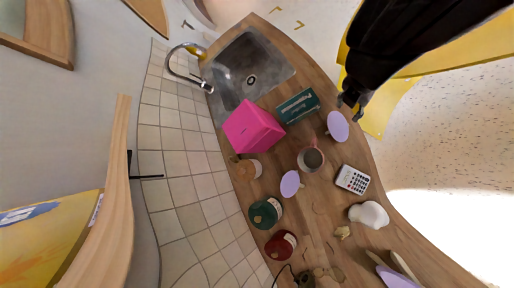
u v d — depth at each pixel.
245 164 0.495
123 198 0.119
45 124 0.217
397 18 0.061
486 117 0.670
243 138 0.365
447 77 0.717
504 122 0.658
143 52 0.455
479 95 0.681
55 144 0.211
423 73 0.300
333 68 1.128
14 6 0.285
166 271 0.225
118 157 0.132
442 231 0.706
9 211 0.125
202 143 0.583
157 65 0.502
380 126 0.862
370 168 0.319
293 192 0.408
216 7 2.586
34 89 0.234
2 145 0.196
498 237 0.664
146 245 0.224
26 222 0.126
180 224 0.334
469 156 0.675
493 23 0.282
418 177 0.727
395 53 0.078
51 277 0.126
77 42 0.314
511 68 0.672
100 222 0.103
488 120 0.668
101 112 0.263
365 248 0.295
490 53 0.276
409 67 0.310
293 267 0.420
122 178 0.127
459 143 0.684
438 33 0.060
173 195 0.367
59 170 0.201
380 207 0.248
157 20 0.632
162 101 0.479
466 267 0.697
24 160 0.195
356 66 0.100
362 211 0.273
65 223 0.132
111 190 0.114
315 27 1.182
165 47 0.596
